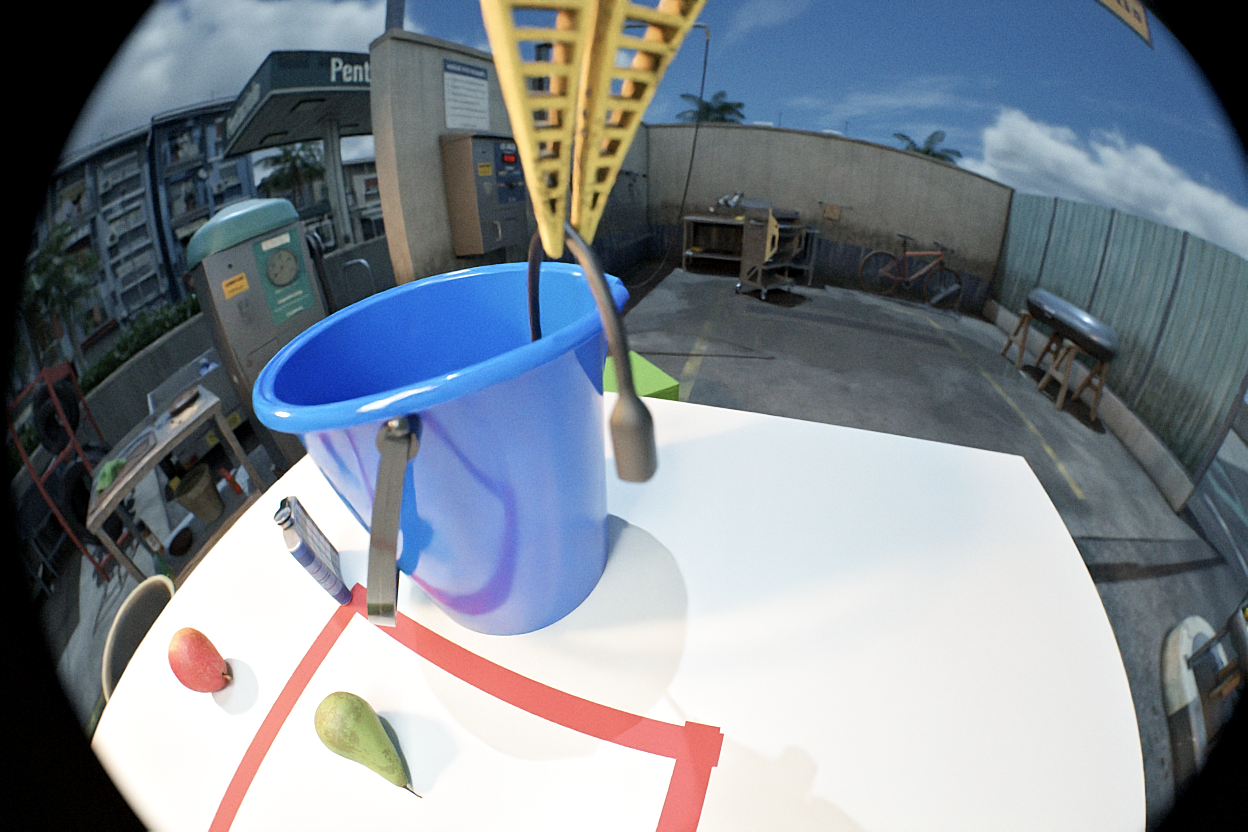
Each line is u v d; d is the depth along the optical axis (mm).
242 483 1077
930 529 372
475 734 207
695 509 421
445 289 316
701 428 553
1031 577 283
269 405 115
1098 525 1080
